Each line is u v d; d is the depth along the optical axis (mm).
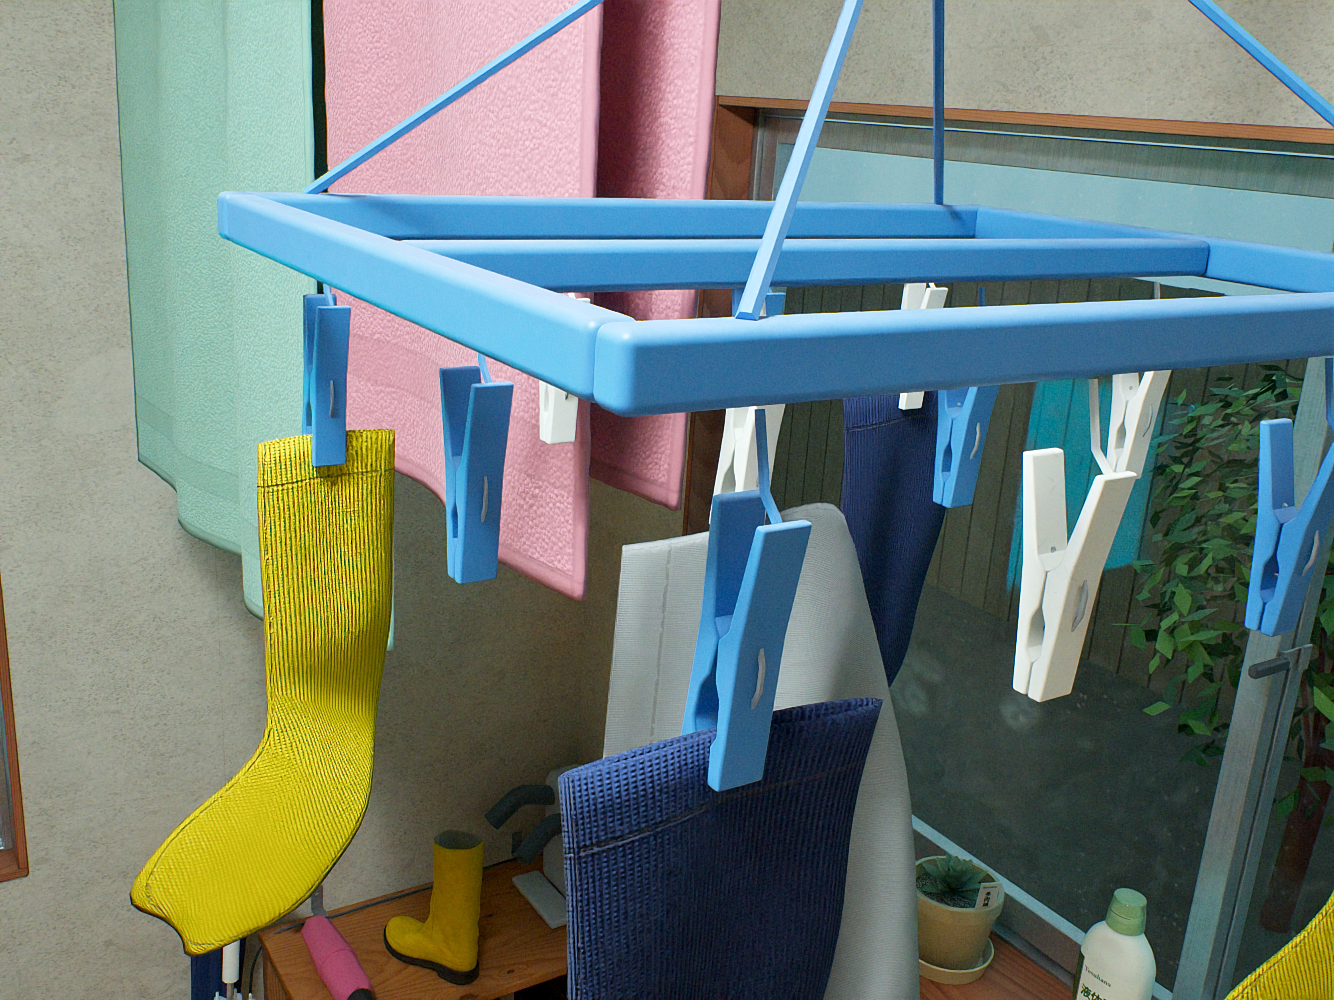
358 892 2016
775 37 1532
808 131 273
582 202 498
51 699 1675
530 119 549
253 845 498
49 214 1514
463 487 358
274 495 466
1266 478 364
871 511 634
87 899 1779
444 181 651
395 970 1856
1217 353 313
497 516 366
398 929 1898
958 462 464
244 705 1823
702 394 233
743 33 1583
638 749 262
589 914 260
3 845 1758
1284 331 326
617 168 598
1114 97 1146
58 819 1725
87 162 1520
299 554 480
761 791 278
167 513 1688
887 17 1372
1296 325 328
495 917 1990
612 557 2002
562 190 539
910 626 702
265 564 473
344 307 452
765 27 1546
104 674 1703
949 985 1368
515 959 1896
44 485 1596
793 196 260
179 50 1028
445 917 1813
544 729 2123
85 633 1675
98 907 1791
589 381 234
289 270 875
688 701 271
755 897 290
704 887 278
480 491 360
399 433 741
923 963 1368
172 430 1263
